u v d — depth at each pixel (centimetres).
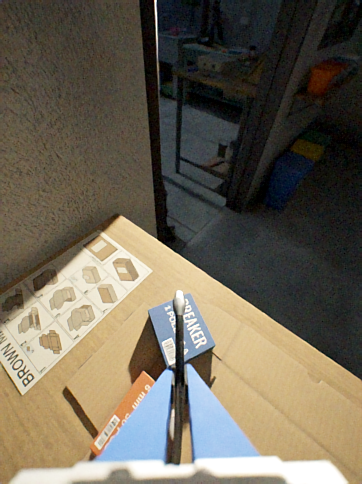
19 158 30.5
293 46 97.0
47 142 32.4
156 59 40.2
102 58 32.6
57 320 33.4
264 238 162.5
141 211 61.9
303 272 144.1
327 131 205.9
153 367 29.9
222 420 9.5
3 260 36.3
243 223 171.9
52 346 31.0
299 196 201.7
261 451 25.0
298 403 28.3
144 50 37.4
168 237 152.5
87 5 27.9
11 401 26.7
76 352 30.7
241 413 27.2
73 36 28.4
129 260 41.7
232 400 28.0
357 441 26.2
